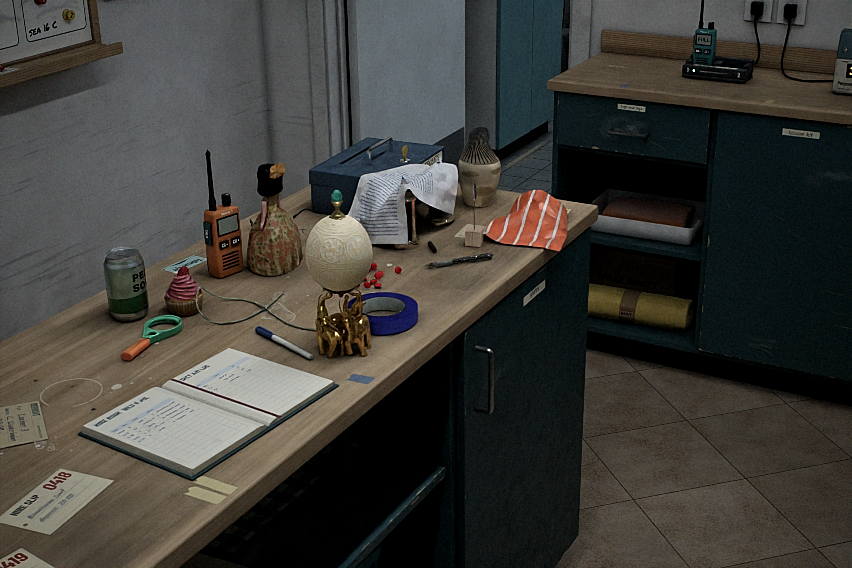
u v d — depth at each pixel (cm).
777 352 357.6
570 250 243.2
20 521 148.7
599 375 379.8
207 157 210.9
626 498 316.0
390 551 229.6
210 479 156.9
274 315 203.1
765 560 290.6
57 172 381.5
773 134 335.2
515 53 566.4
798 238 342.2
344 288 184.0
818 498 314.7
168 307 204.1
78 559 141.4
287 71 462.7
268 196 217.0
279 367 183.8
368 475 213.3
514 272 219.8
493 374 210.7
